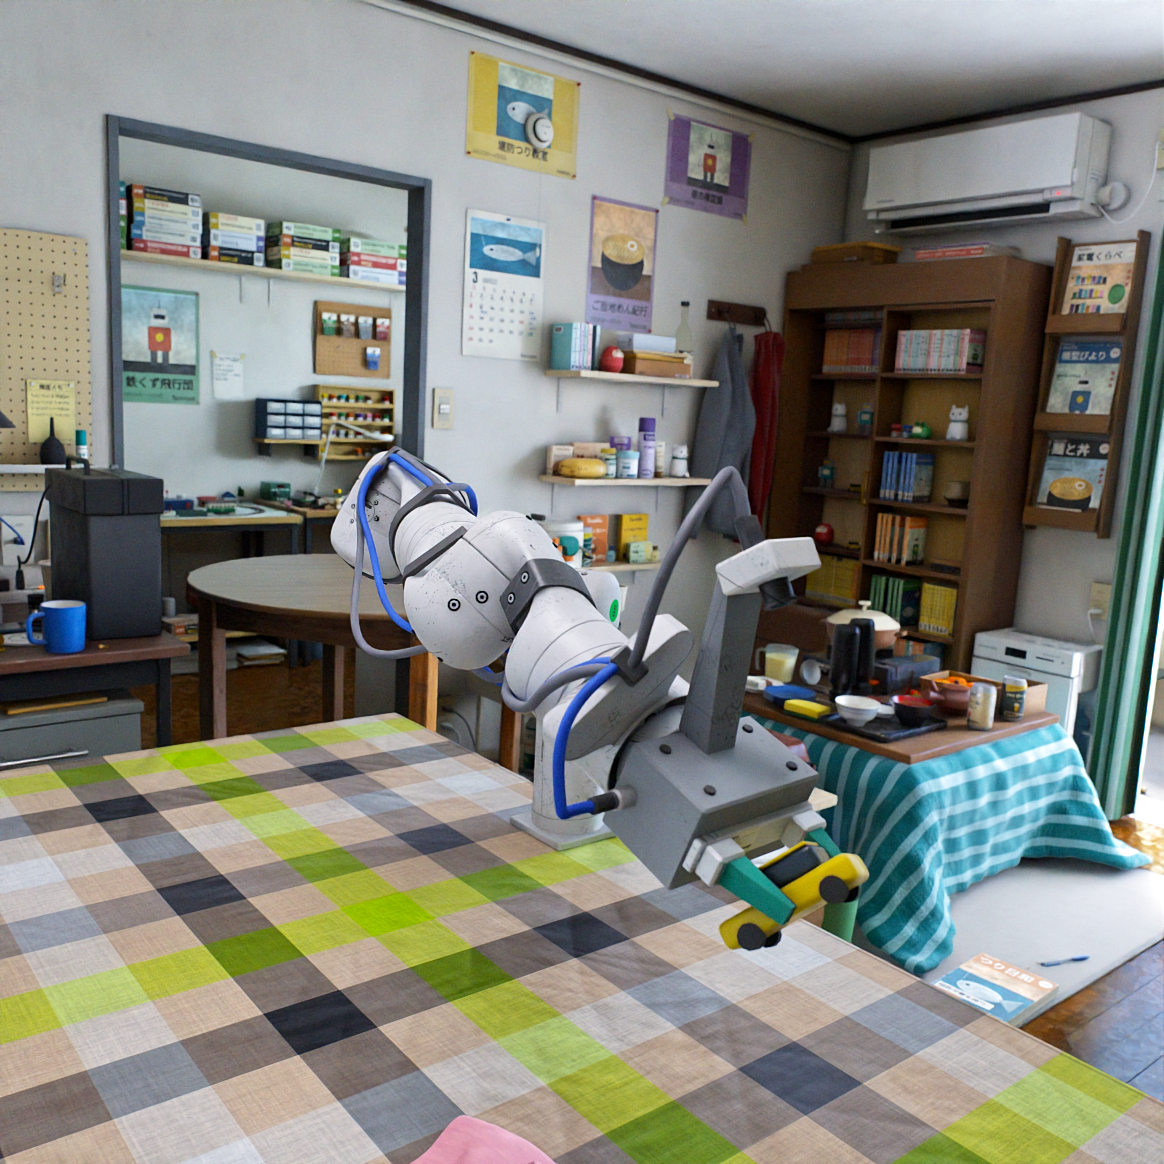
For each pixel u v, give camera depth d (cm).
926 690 303.4
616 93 351.8
